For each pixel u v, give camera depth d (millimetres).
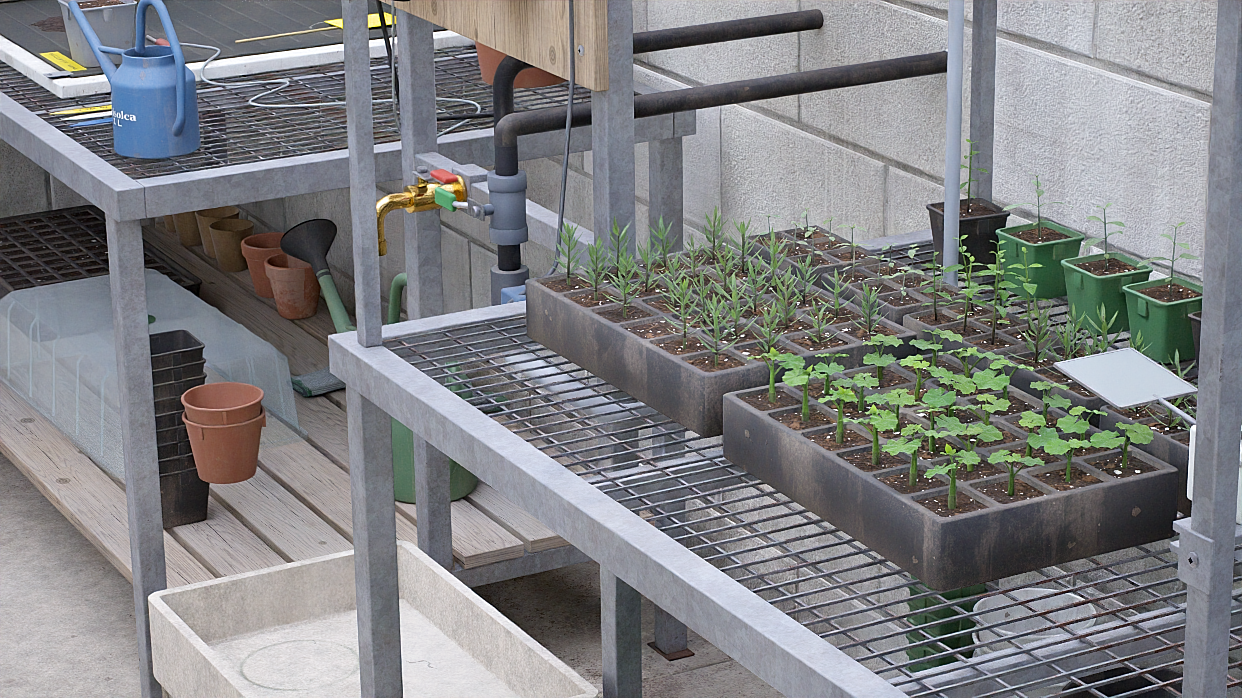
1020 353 2652
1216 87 1660
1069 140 3195
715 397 2616
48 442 4314
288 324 4835
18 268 4960
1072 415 2552
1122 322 2891
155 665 3574
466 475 4069
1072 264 2916
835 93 3608
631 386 2730
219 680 3359
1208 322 1702
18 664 4094
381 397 2825
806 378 2474
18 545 4512
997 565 2306
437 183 3410
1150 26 3037
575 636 4155
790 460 2467
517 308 2998
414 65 3509
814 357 2660
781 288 2729
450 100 3858
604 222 3115
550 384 2775
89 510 4052
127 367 3563
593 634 4161
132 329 3552
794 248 2976
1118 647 2224
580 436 4418
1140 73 3072
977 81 3163
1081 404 2537
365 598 2965
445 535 3715
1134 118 3086
